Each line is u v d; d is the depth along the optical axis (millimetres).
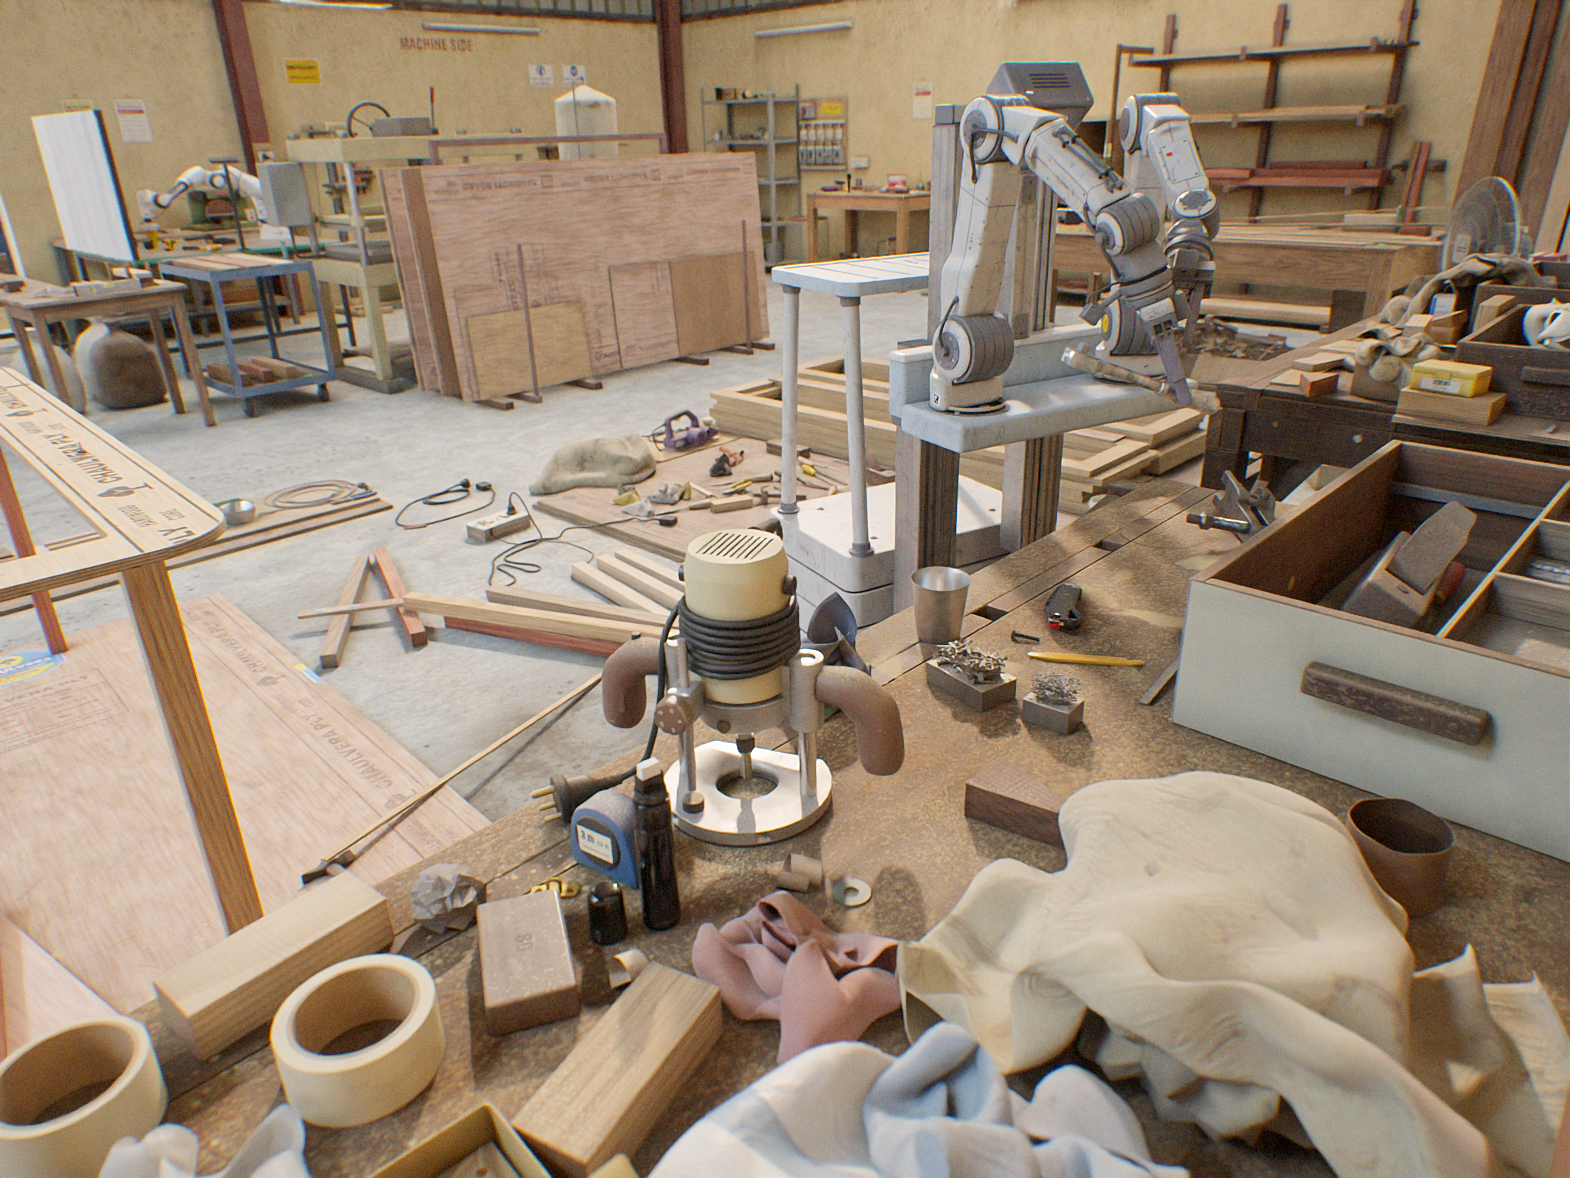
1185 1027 564
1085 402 1787
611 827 847
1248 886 669
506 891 863
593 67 10919
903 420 1804
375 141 5951
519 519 4080
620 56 11115
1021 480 2104
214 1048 715
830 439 4828
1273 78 7499
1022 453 2084
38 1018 1753
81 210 6918
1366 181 6983
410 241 5943
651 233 6596
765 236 11387
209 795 1777
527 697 2880
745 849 904
